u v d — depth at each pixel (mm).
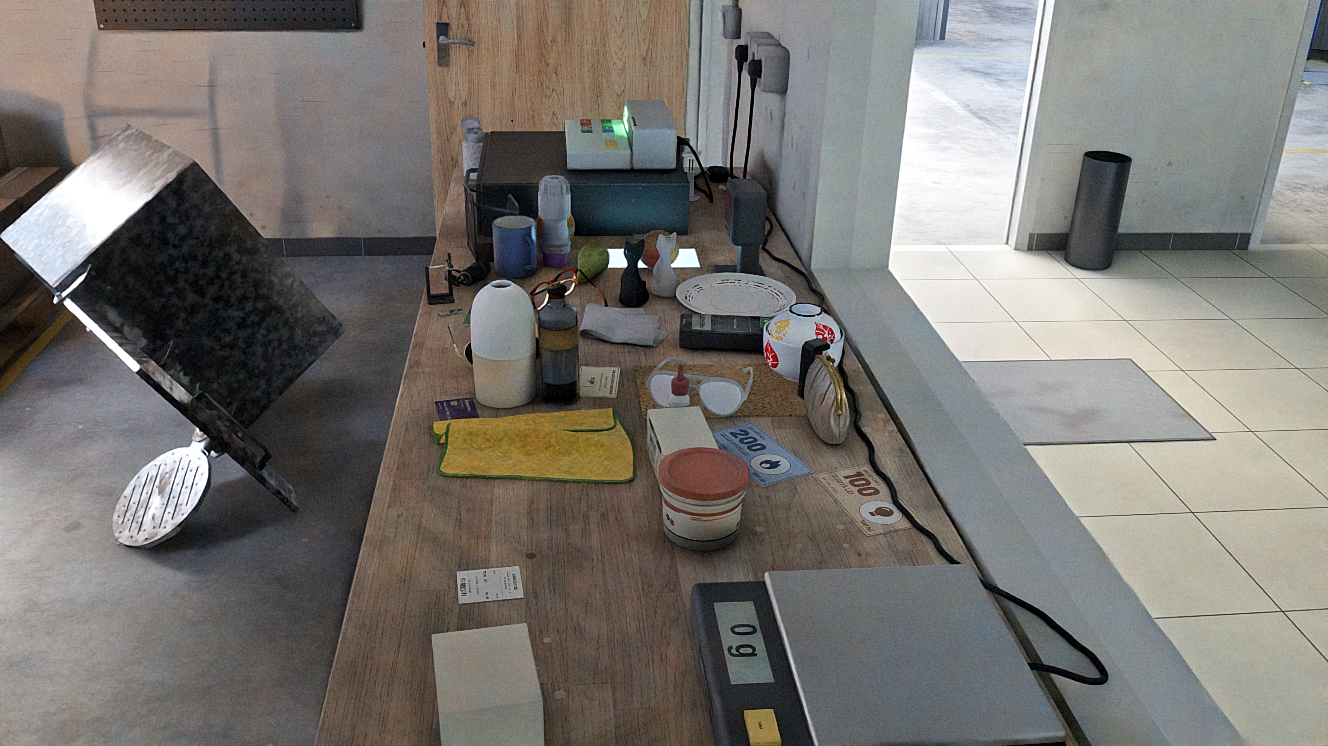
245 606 2689
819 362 1557
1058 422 3620
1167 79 4819
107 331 2663
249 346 3288
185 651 2537
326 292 4466
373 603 1199
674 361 1755
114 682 2437
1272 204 5888
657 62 3873
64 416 3505
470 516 1354
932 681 1019
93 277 2911
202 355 3198
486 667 966
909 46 1965
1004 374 3931
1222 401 3794
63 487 3137
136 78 4435
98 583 2750
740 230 1981
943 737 955
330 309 4314
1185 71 4810
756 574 1263
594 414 1576
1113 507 3179
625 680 1102
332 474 3240
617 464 1465
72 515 3013
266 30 4403
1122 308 4520
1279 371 4021
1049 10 4676
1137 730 1052
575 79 3898
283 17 4359
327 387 3729
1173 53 4770
